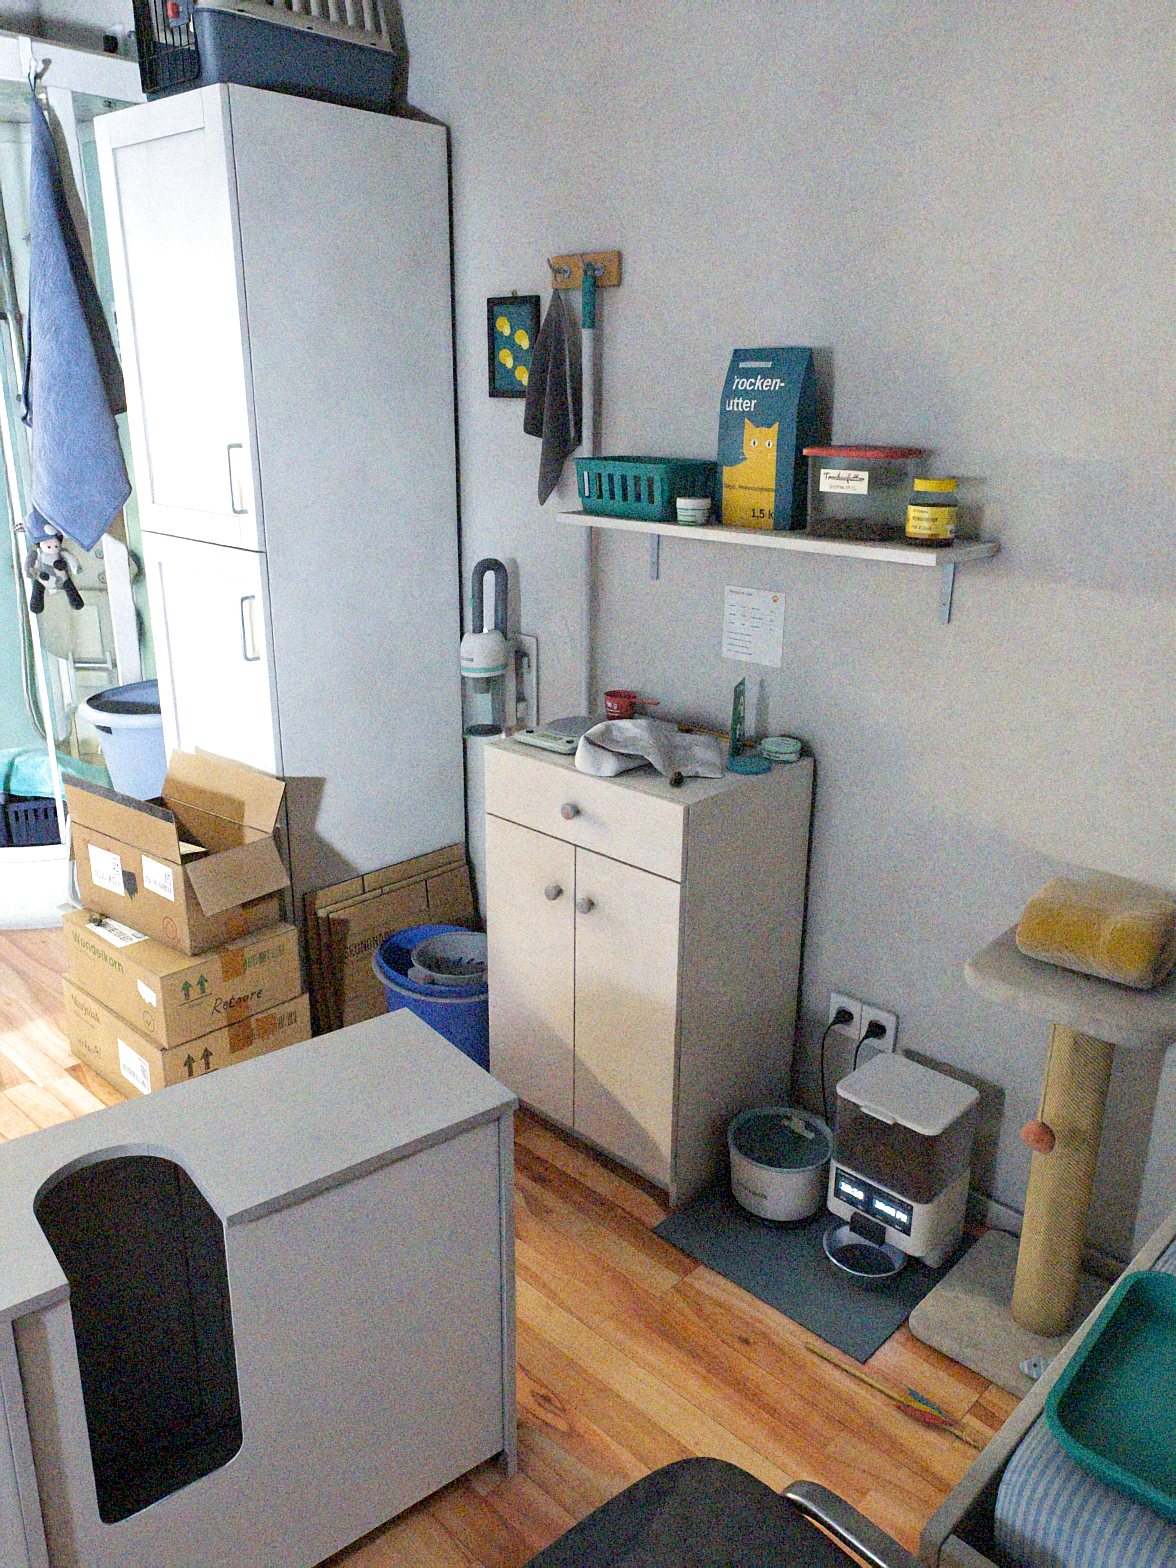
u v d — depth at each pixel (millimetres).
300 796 2648
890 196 1922
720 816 2062
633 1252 2136
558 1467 1718
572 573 2595
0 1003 2961
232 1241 1329
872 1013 2286
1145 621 1795
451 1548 1601
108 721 2952
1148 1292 1338
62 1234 1486
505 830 2317
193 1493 1386
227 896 2401
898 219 1921
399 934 2774
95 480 2925
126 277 2556
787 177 2039
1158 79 1634
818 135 1984
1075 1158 1821
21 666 3930
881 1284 2049
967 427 1917
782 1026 2379
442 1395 1593
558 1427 1782
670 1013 2112
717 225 2153
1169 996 1683
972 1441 1761
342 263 2431
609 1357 1908
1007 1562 1175
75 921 2573
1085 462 1804
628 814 2075
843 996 2326
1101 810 1904
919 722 2092
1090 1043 1759
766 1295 2035
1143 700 1822
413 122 2476
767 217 2081
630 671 2540
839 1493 1685
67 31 3519
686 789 2059
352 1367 1484
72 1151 1412
